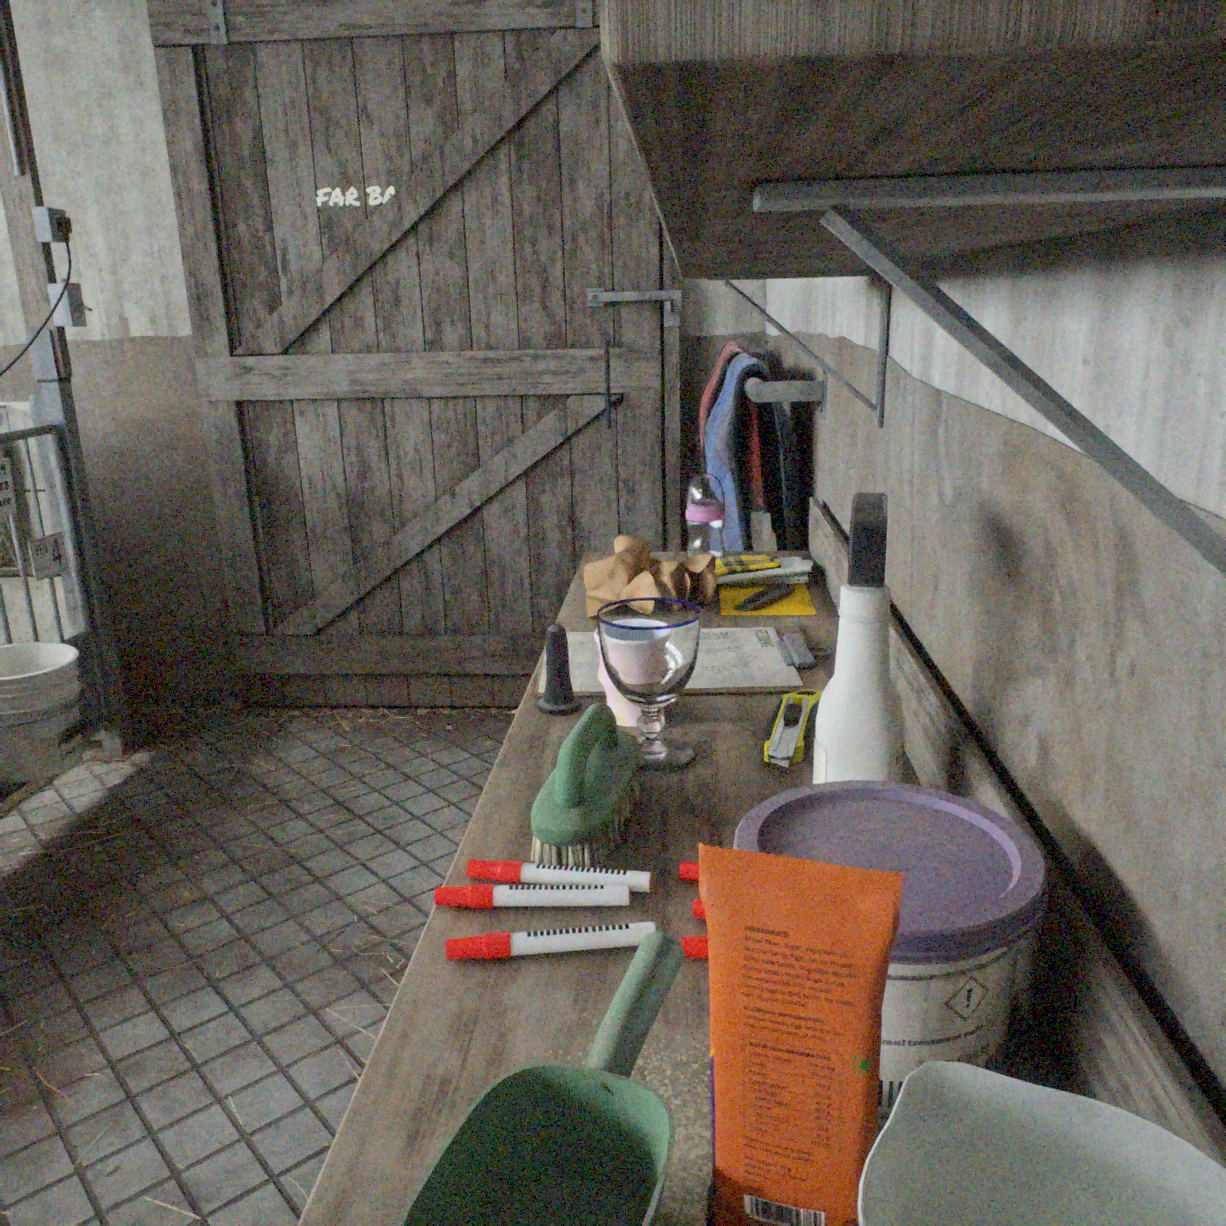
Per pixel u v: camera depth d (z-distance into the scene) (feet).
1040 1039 1.896
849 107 0.566
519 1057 1.885
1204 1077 1.438
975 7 0.446
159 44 9.388
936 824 1.879
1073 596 1.924
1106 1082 1.598
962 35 0.449
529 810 2.812
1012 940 1.583
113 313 10.346
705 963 2.140
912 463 3.323
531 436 10.165
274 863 8.122
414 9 9.160
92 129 9.865
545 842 2.437
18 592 9.807
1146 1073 1.457
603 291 9.651
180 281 10.211
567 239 9.690
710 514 5.325
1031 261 2.173
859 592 2.293
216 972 6.791
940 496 2.950
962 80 0.504
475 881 2.470
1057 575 2.008
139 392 10.547
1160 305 1.577
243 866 8.090
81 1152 5.350
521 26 9.139
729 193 0.992
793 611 4.550
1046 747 2.075
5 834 8.694
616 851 2.589
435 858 8.135
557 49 9.177
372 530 10.619
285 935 7.176
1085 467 1.863
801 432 6.676
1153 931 1.595
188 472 10.750
